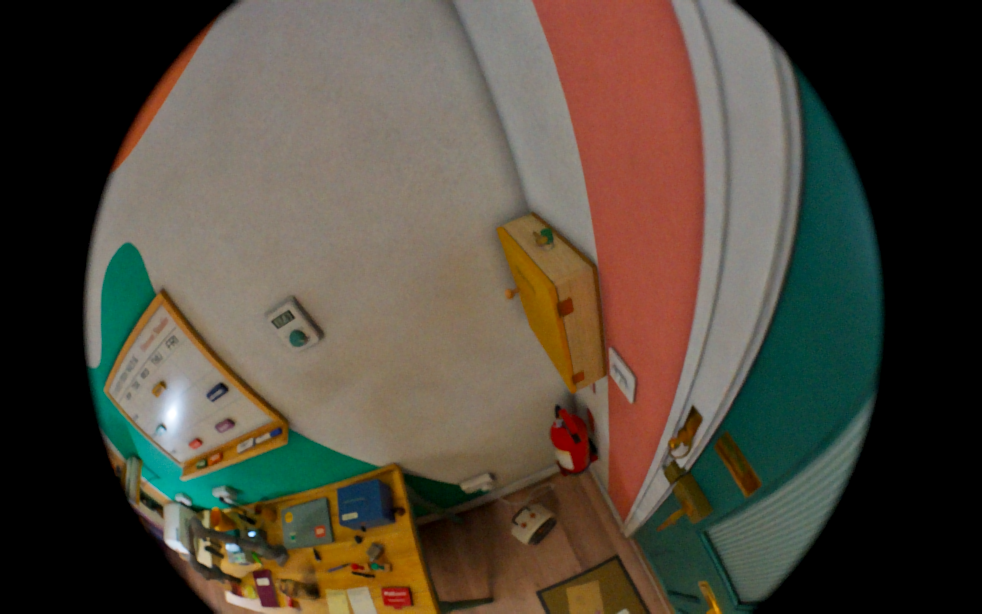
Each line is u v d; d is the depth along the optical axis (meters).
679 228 0.256
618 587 1.037
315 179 0.522
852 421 0.085
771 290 0.166
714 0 0.058
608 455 1.013
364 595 0.757
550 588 1.155
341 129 0.483
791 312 0.153
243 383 0.718
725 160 0.145
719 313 0.228
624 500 1.021
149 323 0.493
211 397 0.681
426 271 0.718
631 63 0.184
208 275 0.531
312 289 0.652
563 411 0.964
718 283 0.216
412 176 0.584
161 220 0.402
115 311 0.413
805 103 0.062
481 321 0.849
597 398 0.859
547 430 1.308
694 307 0.284
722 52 0.090
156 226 0.401
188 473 0.785
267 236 0.547
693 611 0.468
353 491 1.013
